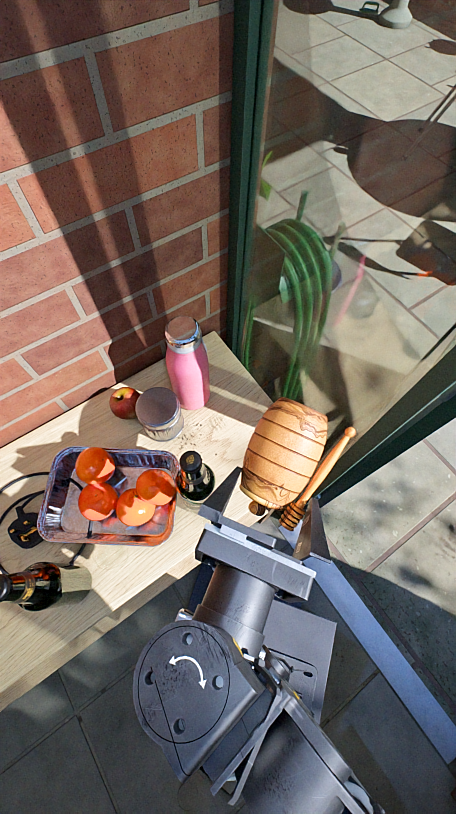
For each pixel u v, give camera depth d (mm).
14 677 539
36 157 368
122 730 1123
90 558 608
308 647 641
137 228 499
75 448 640
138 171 440
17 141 349
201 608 299
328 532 1378
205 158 479
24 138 351
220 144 476
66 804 1053
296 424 380
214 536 311
